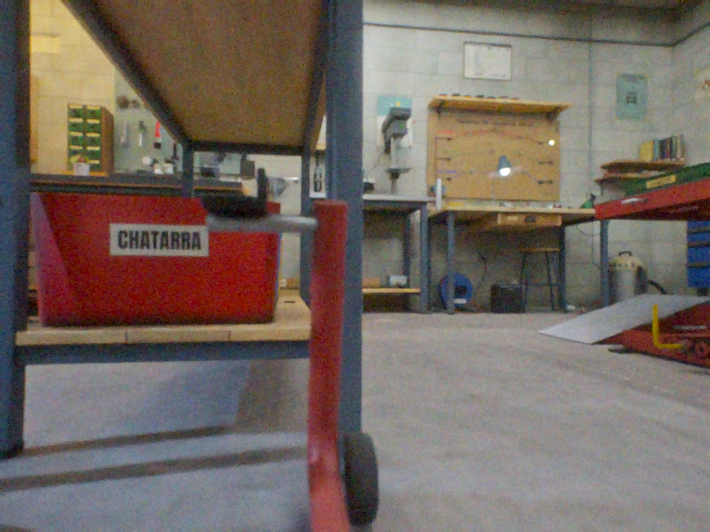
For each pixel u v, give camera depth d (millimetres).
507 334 2225
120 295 772
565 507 548
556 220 3526
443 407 958
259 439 764
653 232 4320
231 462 670
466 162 4051
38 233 750
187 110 1635
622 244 4273
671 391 1124
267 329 747
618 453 719
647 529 505
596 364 1463
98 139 3450
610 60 4295
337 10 652
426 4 4056
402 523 507
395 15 4014
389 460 679
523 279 4128
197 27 1097
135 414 904
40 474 635
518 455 704
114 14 1051
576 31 4253
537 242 4155
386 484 601
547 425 849
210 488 589
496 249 4099
